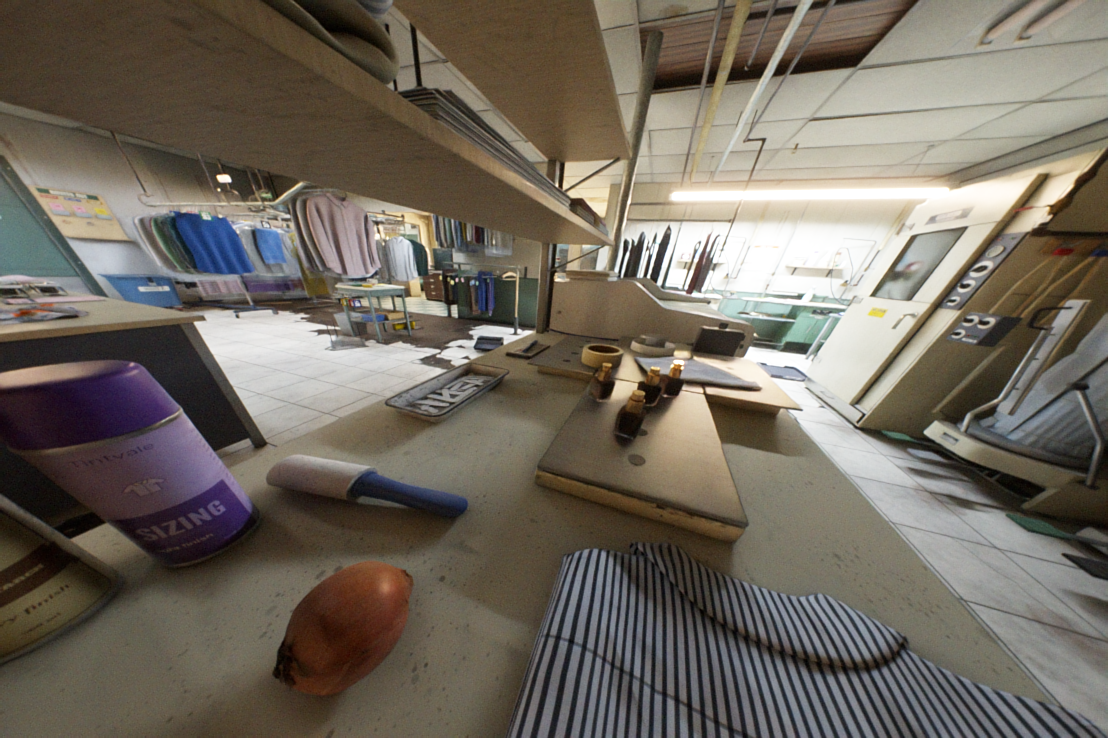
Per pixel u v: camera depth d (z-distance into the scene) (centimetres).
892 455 168.6
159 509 21.0
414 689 17.9
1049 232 125.0
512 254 407.0
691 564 25.9
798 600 23.6
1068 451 122.9
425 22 38.5
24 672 17.6
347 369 244.5
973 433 142.1
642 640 19.8
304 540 26.8
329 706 17.0
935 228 174.8
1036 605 91.5
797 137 242.3
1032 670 75.4
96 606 20.7
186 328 108.1
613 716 16.0
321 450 39.1
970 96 177.5
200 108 16.9
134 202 376.5
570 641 18.2
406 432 44.3
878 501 131.7
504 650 20.0
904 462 162.5
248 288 355.6
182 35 11.1
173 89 15.0
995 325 133.7
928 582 26.5
